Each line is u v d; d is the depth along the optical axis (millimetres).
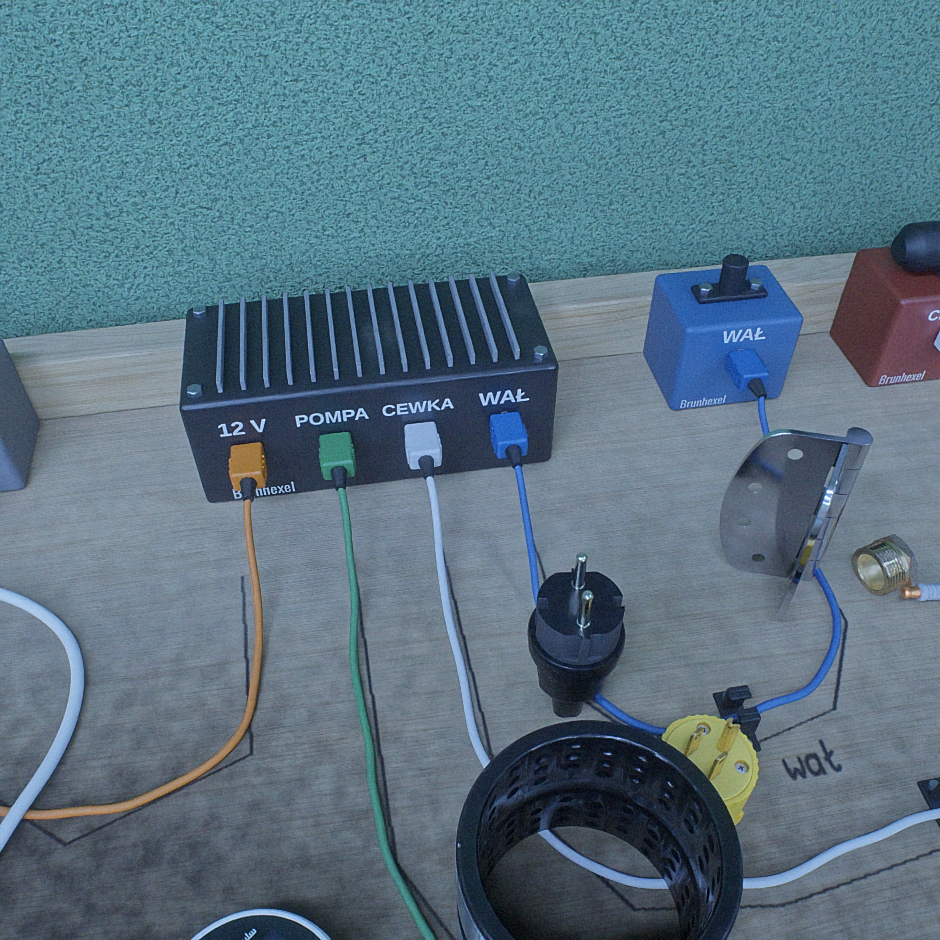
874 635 453
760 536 459
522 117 537
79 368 541
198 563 485
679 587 474
